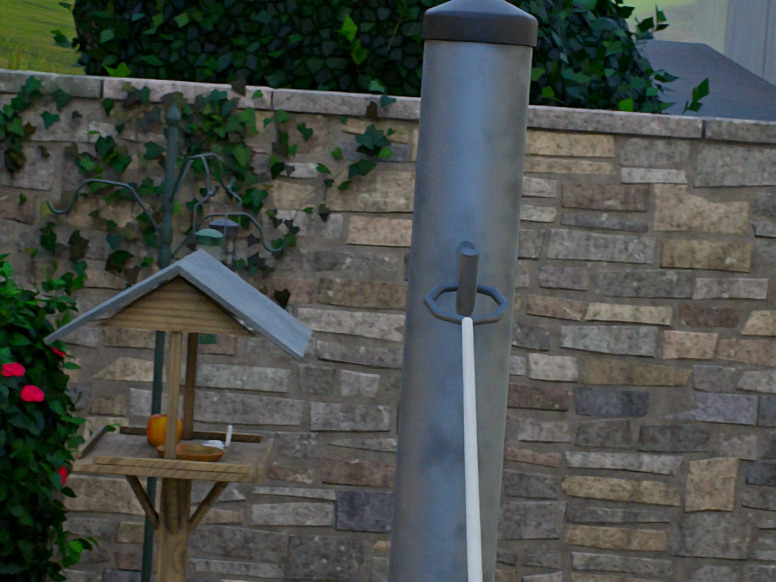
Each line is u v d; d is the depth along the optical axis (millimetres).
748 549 7835
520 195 1028
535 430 7807
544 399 7791
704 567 7846
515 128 1015
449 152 1010
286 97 7694
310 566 7838
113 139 7715
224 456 4817
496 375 1023
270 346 7783
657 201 7740
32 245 7757
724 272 7762
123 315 4593
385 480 7819
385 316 7774
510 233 1021
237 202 7715
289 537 7838
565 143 7720
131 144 7731
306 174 7732
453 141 1008
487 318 938
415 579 1027
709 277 7763
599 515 7826
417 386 1023
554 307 7765
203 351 7784
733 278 7761
